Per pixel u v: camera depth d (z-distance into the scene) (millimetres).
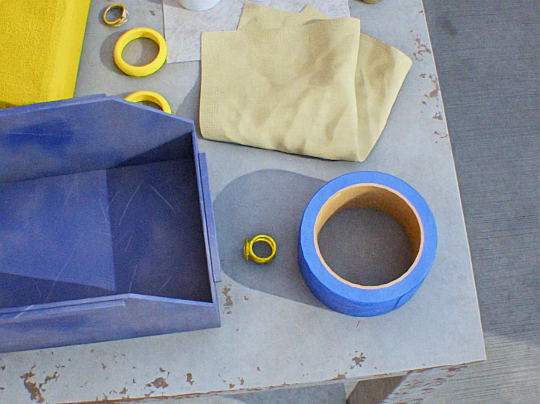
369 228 716
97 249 705
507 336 1494
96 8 780
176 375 677
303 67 751
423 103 751
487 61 1662
